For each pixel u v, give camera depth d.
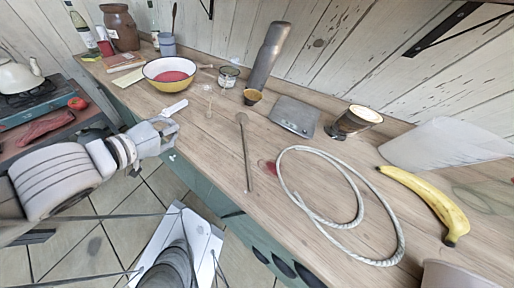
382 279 0.244
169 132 0.261
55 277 0.787
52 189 0.128
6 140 0.604
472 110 0.354
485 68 0.313
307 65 0.533
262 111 0.560
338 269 0.252
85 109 0.757
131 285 0.710
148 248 0.788
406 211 0.319
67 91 0.749
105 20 0.820
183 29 0.850
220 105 0.582
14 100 0.685
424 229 0.296
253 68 0.575
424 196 0.330
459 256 0.267
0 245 0.128
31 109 0.653
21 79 0.641
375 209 0.321
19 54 0.760
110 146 0.190
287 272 0.450
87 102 0.801
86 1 0.857
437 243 0.280
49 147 0.144
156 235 0.829
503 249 0.275
